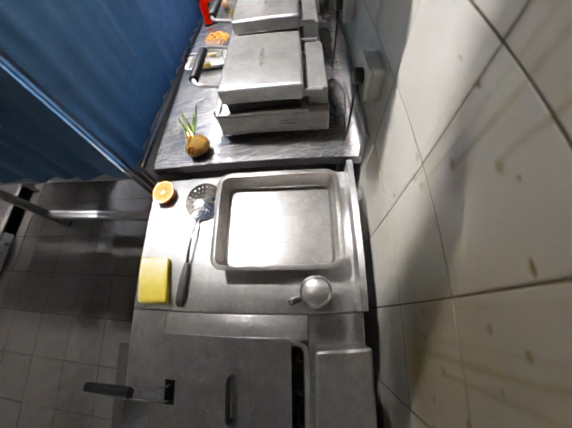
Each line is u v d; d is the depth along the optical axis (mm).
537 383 152
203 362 544
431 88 307
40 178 898
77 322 1420
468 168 245
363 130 662
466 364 242
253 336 568
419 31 315
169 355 552
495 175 204
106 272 1551
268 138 794
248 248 654
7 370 1301
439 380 298
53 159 762
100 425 1174
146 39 895
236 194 718
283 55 663
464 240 258
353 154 751
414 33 331
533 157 160
